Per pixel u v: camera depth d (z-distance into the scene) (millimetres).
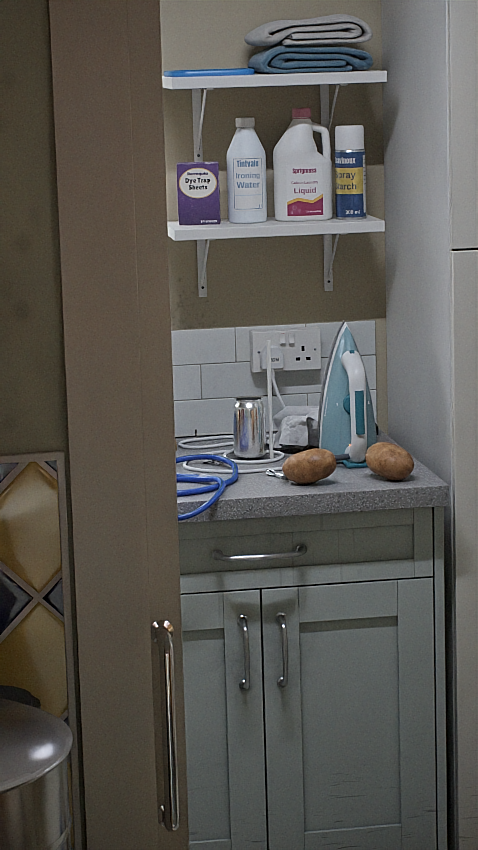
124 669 2100
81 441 2052
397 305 4362
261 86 4357
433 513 3973
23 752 1662
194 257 4399
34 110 2004
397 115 4265
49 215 2024
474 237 3901
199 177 4247
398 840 4076
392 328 4420
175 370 4428
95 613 2085
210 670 3964
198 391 4444
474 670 4054
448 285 3934
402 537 3976
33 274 2032
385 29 4327
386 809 4069
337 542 3958
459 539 4002
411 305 4238
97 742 2109
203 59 4329
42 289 2036
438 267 4002
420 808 4071
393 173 4330
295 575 3948
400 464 3944
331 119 4323
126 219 2020
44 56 1996
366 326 4476
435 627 4010
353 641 3998
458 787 4092
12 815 1630
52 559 2077
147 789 2126
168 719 2136
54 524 2071
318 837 4049
